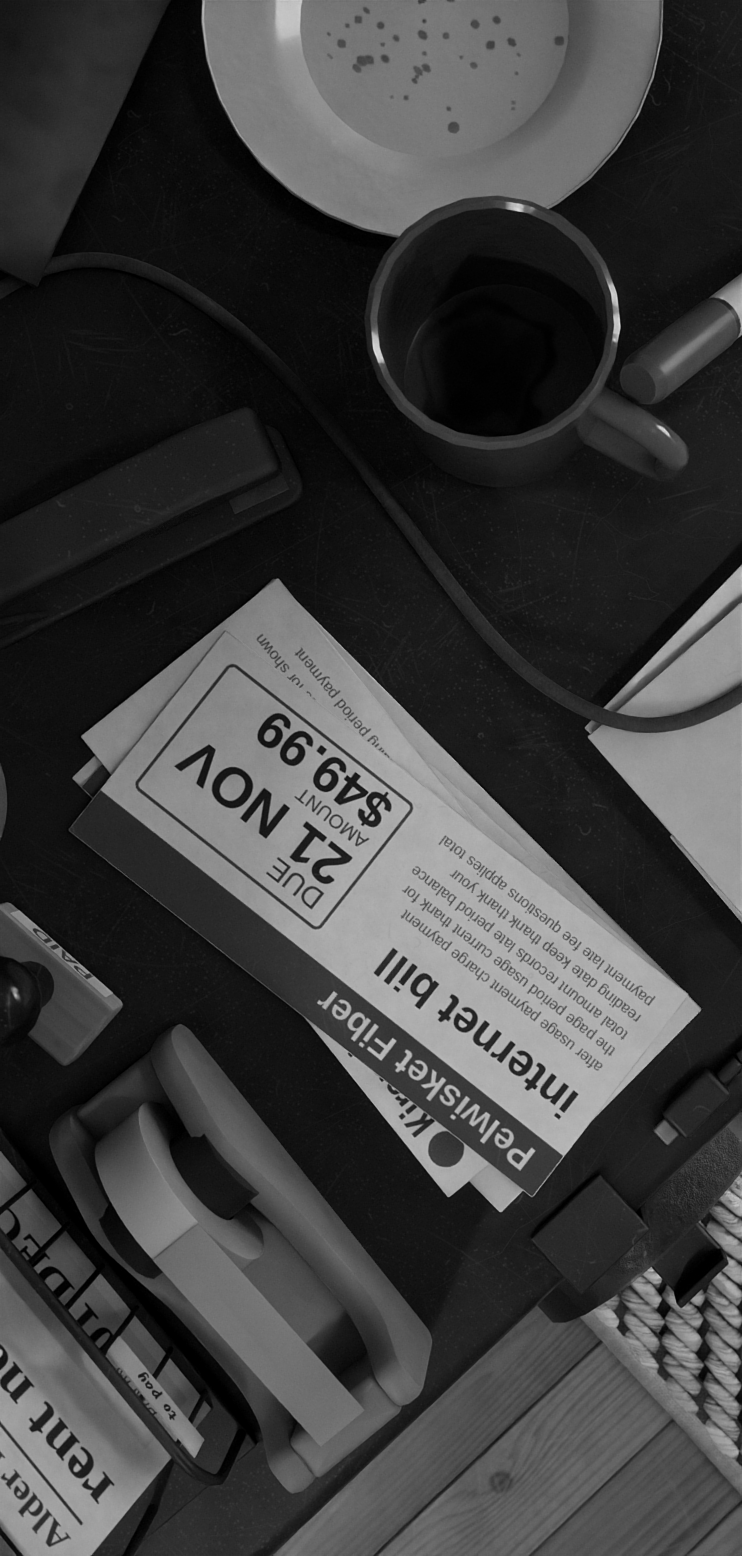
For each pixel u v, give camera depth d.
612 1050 0.638
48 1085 0.645
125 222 0.657
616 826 0.649
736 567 0.653
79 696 0.650
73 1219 0.638
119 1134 0.593
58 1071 0.646
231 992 0.647
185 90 0.658
